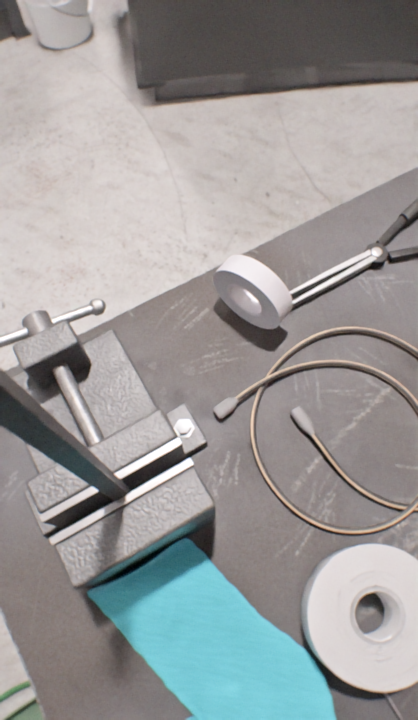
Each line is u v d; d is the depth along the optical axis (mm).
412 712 354
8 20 1999
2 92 1830
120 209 1616
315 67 1731
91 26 1949
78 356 389
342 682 366
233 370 464
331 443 438
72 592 391
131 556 316
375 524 406
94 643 376
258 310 461
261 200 1630
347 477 420
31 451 385
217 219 1601
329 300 493
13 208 1619
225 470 428
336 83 1829
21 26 1914
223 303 491
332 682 366
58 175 1671
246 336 477
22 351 369
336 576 361
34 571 397
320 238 521
